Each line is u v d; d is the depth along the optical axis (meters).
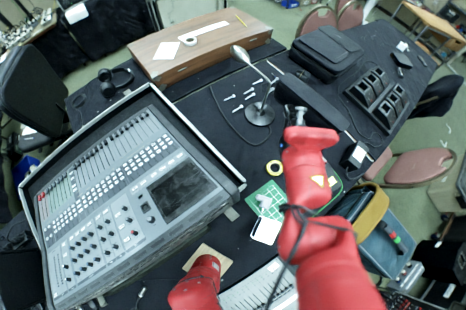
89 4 1.215
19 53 0.621
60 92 1.067
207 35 0.818
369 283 0.100
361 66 0.920
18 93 0.645
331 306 0.087
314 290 0.112
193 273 0.381
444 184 1.158
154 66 0.739
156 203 0.438
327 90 0.841
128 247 0.375
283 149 0.331
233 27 0.847
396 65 0.972
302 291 0.123
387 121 0.715
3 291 0.271
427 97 1.035
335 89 0.846
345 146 0.732
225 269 0.553
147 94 0.779
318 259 0.144
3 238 0.521
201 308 0.254
